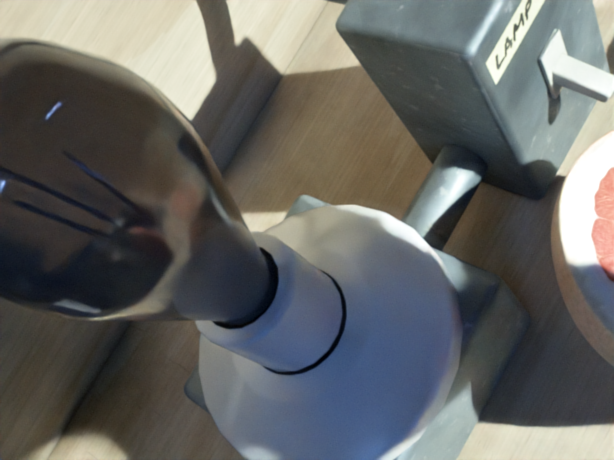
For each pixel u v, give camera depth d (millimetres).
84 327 393
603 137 254
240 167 421
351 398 251
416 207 310
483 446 296
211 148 414
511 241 325
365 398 250
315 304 240
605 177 246
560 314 302
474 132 288
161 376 390
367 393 250
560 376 293
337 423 252
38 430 395
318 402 254
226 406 279
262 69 422
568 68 276
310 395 255
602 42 309
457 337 258
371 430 250
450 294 261
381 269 265
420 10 250
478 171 311
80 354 398
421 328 254
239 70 409
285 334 233
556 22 270
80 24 329
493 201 336
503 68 252
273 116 425
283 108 423
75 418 407
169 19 362
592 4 288
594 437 278
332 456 254
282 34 423
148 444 377
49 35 320
